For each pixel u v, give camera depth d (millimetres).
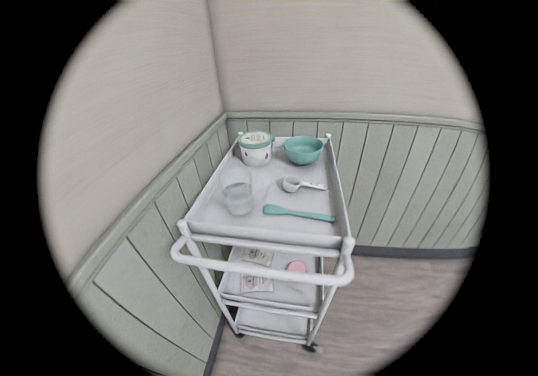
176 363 487
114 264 317
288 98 722
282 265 709
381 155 773
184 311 548
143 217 389
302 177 562
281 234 371
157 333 428
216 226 393
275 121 775
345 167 836
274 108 754
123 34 305
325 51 610
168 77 448
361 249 1134
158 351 417
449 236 953
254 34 617
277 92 717
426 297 911
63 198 236
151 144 414
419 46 537
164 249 459
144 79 375
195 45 547
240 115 775
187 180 549
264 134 630
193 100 568
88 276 254
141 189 392
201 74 599
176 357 491
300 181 507
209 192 518
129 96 343
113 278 313
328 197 487
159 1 373
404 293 955
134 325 351
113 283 312
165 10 400
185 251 554
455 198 813
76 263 251
